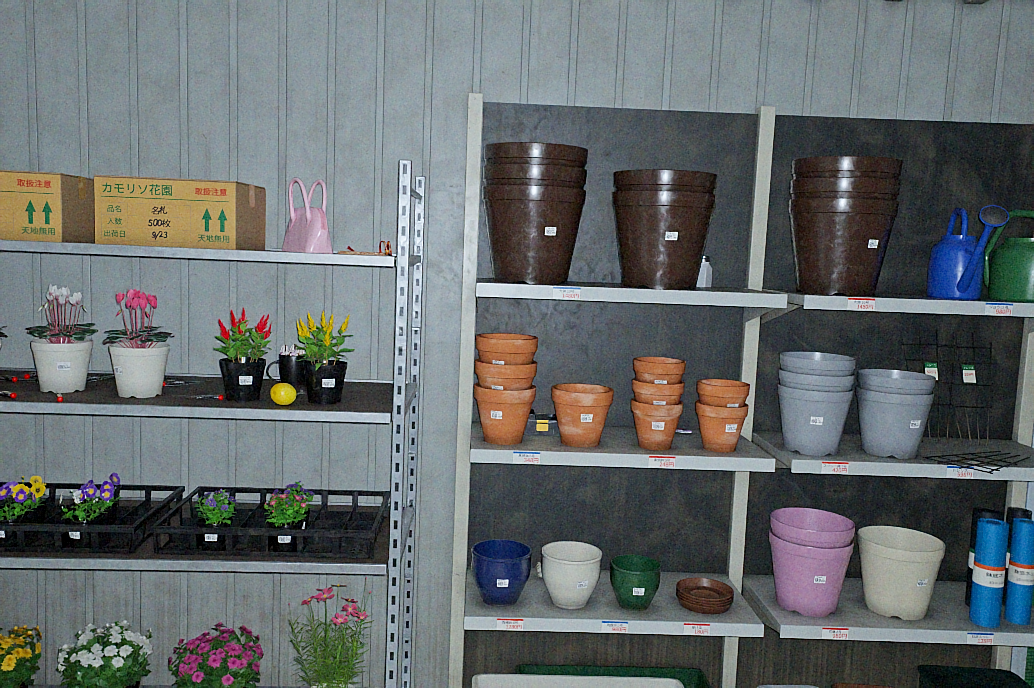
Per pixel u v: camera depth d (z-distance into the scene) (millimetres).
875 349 2873
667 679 2780
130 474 2895
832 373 2514
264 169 2804
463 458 2833
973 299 2588
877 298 2452
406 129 2806
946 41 2837
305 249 2521
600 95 2816
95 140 2776
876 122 2793
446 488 2939
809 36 2816
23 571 2918
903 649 2990
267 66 2770
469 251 2761
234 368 2366
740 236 2817
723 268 2826
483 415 2534
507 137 2756
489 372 2488
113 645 2585
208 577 2943
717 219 2808
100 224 2298
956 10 2824
